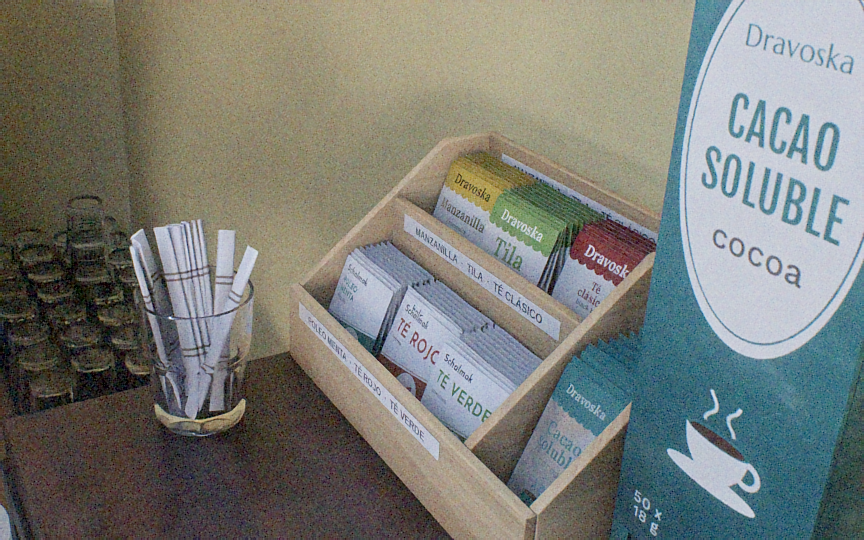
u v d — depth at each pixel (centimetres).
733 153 38.4
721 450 41.8
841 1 33.2
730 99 38.1
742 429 40.5
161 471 59.4
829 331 35.9
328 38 105.8
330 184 111.8
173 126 161.3
